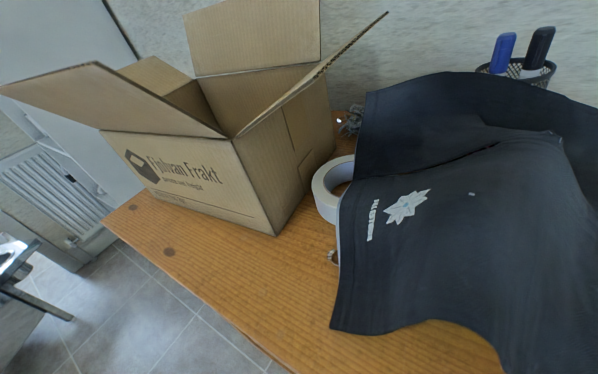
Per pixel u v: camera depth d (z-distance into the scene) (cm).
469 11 36.1
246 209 30.8
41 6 68.4
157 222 41.4
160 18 72.0
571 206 20.2
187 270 31.8
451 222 15.4
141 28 79.8
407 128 35.0
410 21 40.7
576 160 29.3
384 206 24.4
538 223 17.5
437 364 18.7
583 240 20.2
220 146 24.1
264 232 33.0
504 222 15.1
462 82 32.5
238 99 48.7
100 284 142.8
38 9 68.1
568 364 15.8
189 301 119.6
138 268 145.0
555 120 30.4
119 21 83.7
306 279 26.8
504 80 29.3
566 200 19.9
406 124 35.9
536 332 15.6
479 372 17.8
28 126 107.5
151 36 79.7
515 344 14.1
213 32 43.6
